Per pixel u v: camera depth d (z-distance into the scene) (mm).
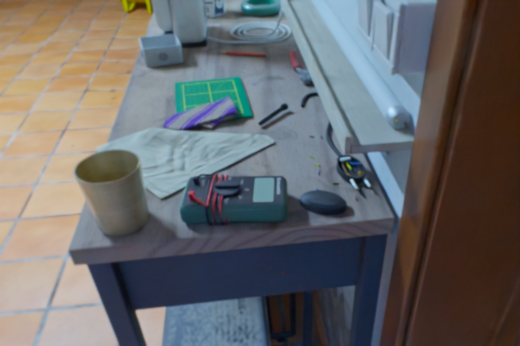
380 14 477
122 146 745
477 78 405
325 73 691
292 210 614
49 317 1539
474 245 535
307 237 599
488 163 465
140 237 573
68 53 3518
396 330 641
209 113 811
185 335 885
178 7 1045
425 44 467
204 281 654
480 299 599
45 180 2175
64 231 1884
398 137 538
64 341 1463
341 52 761
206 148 720
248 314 924
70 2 4679
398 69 480
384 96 573
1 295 1616
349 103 610
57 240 1841
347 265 676
